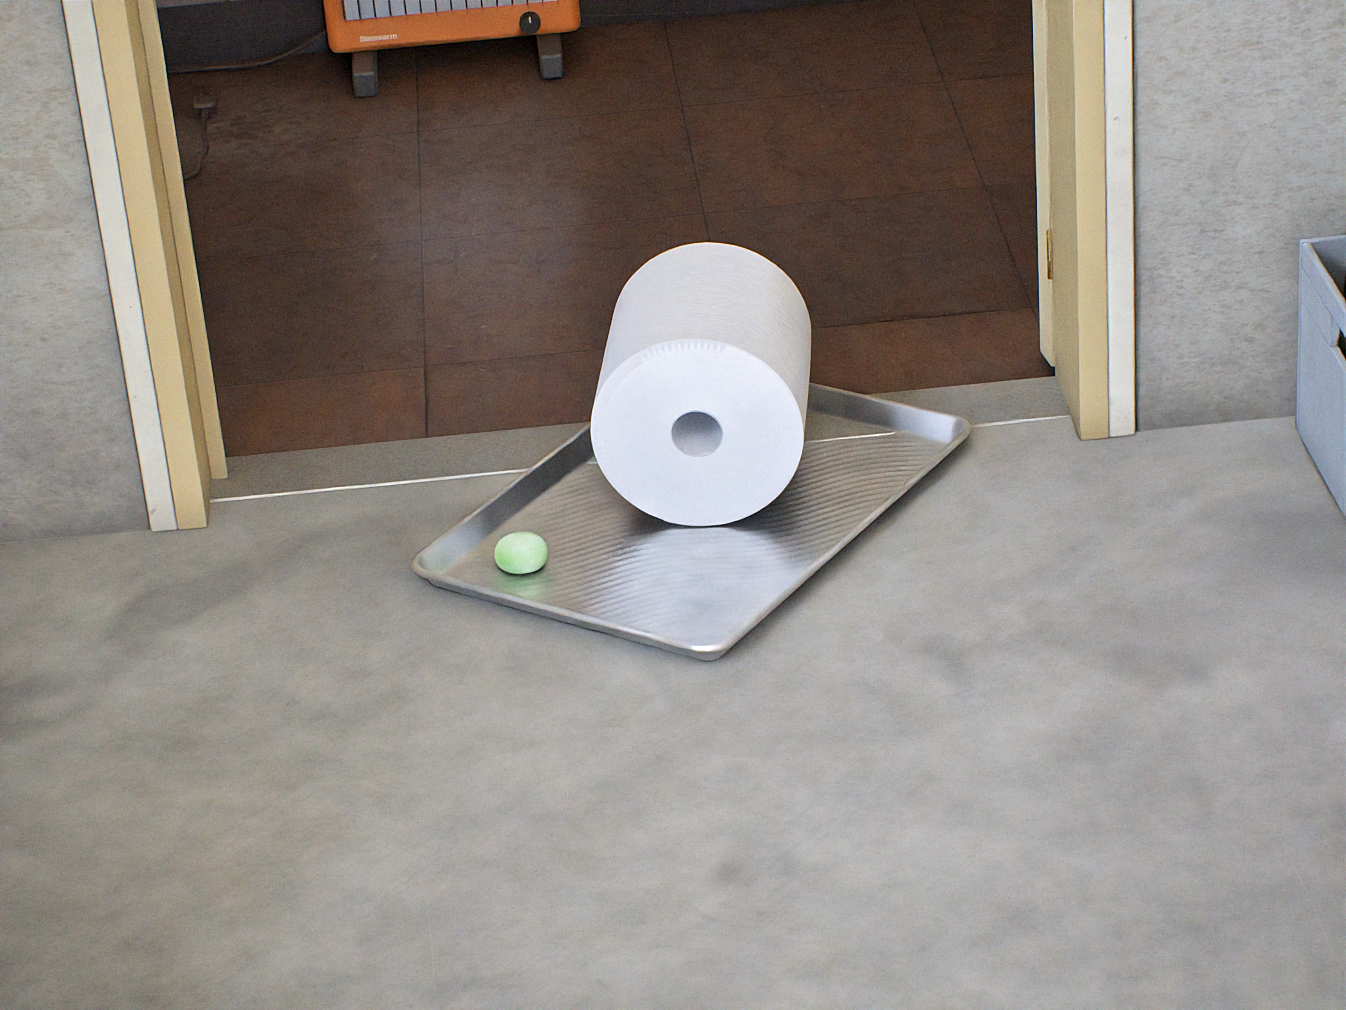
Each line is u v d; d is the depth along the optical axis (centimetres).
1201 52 301.3
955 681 283.6
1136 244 309.8
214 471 323.1
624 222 368.5
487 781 275.6
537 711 284.2
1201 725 275.2
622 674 288.3
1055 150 315.6
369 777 277.4
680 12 419.8
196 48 417.4
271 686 290.7
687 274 311.4
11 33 292.4
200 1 414.8
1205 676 281.5
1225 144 305.7
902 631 291.1
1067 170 309.7
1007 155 376.7
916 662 286.6
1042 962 249.5
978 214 363.7
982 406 325.1
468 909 260.5
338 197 379.8
